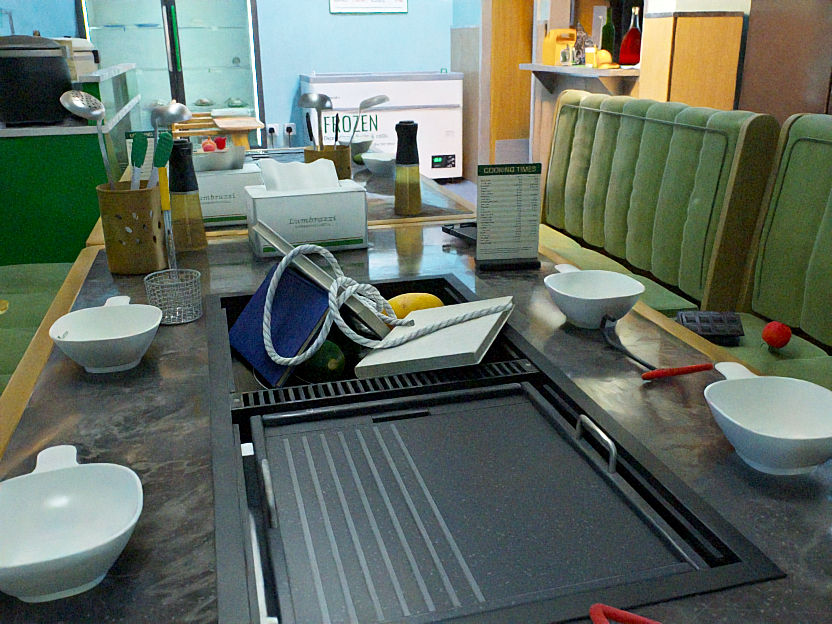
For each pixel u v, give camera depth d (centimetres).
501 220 124.3
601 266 242.5
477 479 68.5
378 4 630.2
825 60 315.7
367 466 70.8
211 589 52.9
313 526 62.2
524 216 124.5
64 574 49.6
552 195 291.9
